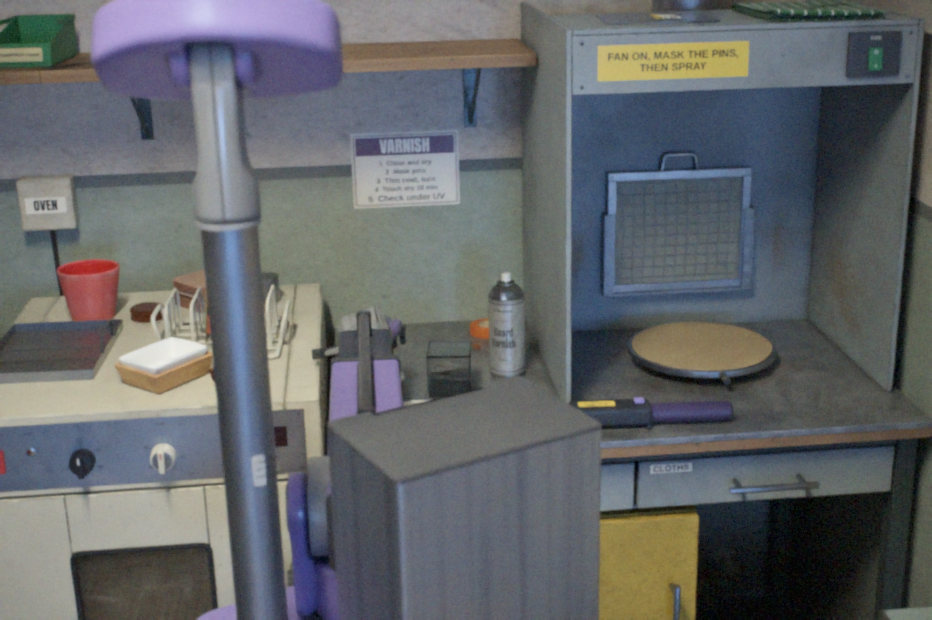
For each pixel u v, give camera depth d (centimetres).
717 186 245.1
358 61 219.9
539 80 224.1
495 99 248.8
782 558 280.9
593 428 119.5
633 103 240.2
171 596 233.3
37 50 217.0
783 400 218.1
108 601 249.4
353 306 259.2
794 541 284.7
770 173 247.4
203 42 109.7
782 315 257.2
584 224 246.7
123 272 252.0
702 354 230.2
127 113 242.3
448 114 248.8
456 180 253.1
